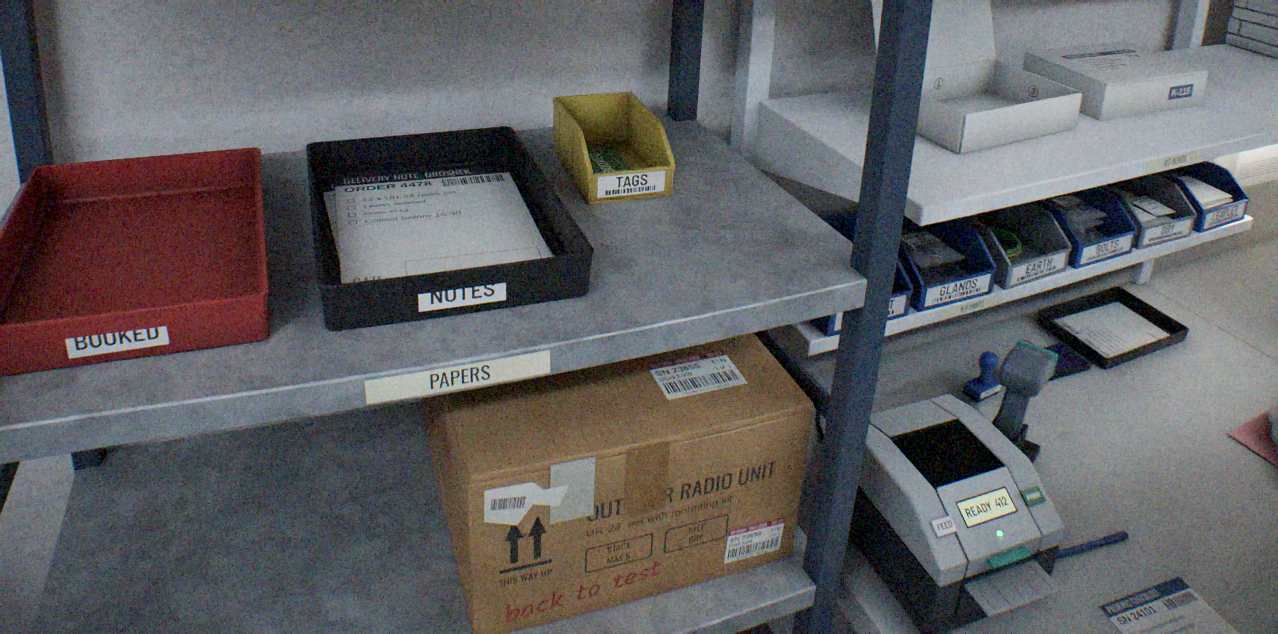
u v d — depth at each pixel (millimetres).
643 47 1318
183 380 669
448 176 1063
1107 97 1271
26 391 638
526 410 935
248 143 1138
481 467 845
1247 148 1229
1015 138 1185
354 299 748
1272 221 2044
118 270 812
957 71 1350
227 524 1020
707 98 1380
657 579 950
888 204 856
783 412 947
